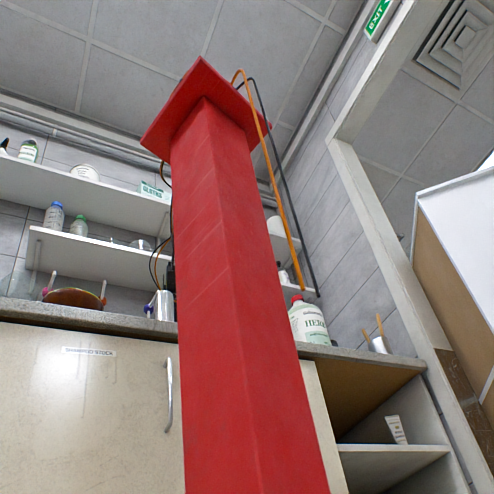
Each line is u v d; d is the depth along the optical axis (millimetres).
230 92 678
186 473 386
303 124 2588
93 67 2225
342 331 1966
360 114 2222
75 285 1706
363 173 2176
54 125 2174
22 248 1691
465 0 2332
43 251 1595
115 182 2199
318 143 2447
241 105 697
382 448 1197
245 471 333
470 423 1331
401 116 2813
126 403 895
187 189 594
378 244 1825
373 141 2910
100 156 2267
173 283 1305
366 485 1420
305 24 2284
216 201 520
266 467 332
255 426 348
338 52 2415
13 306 883
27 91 2244
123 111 2421
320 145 2423
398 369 1434
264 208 2747
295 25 2278
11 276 1594
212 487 354
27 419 785
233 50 2305
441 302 1631
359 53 2221
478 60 2608
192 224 546
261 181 2940
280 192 2784
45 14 2019
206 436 383
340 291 2029
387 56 2029
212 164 563
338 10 2267
